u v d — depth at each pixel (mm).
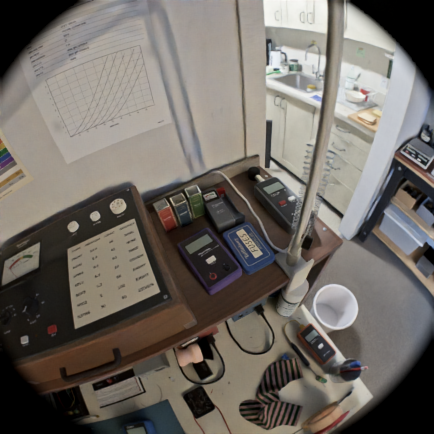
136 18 262
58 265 305
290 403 489
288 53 2070
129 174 447
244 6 306
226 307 349
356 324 1259
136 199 388
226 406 509
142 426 446
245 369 578
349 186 1572
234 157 555
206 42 340
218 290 364
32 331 233
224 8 305
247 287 368
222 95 428
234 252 393
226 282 361
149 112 383
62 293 272
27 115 274
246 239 408
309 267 361
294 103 1706
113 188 449
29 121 282
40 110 282
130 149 413
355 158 1407
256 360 591
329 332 1226
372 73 1375
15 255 328
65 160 358
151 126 403
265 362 583
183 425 478
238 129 504
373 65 1323
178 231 466
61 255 318
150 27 282
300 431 424
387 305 1287
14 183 325
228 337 649
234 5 306
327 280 1510
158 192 514
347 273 1516
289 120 1878
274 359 585
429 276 1170
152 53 314
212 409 502
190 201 444
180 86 378
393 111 916
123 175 442
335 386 494
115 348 265
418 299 1242
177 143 455
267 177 545
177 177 513
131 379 570
